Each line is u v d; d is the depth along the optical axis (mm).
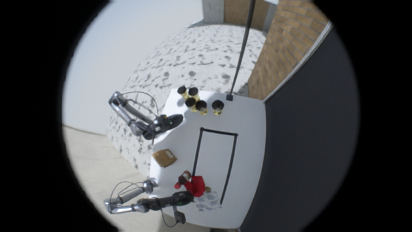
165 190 411
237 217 284
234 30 3333
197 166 497
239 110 628
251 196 366
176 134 589
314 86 150
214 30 3341
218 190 417
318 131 125
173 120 433
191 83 1742
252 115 606
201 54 2189
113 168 586
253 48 2318
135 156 1188
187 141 567
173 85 1770
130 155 1188
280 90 415
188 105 598
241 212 306
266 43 707
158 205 176
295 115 273
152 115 1524
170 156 471
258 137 541
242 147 527
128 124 252
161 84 1831
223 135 569
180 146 555
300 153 189
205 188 405
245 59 2007
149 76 2052
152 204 162
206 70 1869
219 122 605
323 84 102
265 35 3315
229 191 407
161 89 1765
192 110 646
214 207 351
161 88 1778
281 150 325
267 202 216
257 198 315
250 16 117
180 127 608
